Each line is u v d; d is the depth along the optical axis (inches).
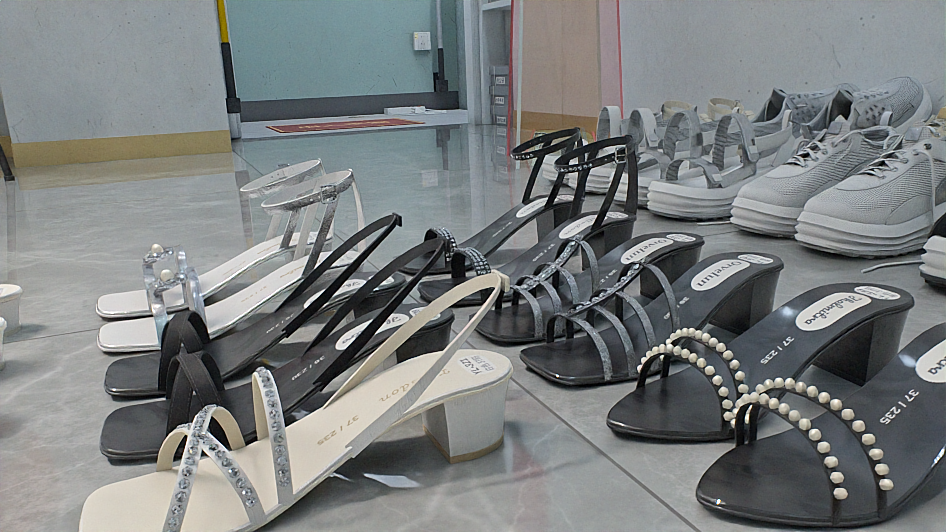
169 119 84.05
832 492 13.89
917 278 29.33
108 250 39.25
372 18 145.17
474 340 24.45
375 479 16.37
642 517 14.66
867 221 31.78
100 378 22.46
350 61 145.41
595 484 15.86
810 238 32.77
